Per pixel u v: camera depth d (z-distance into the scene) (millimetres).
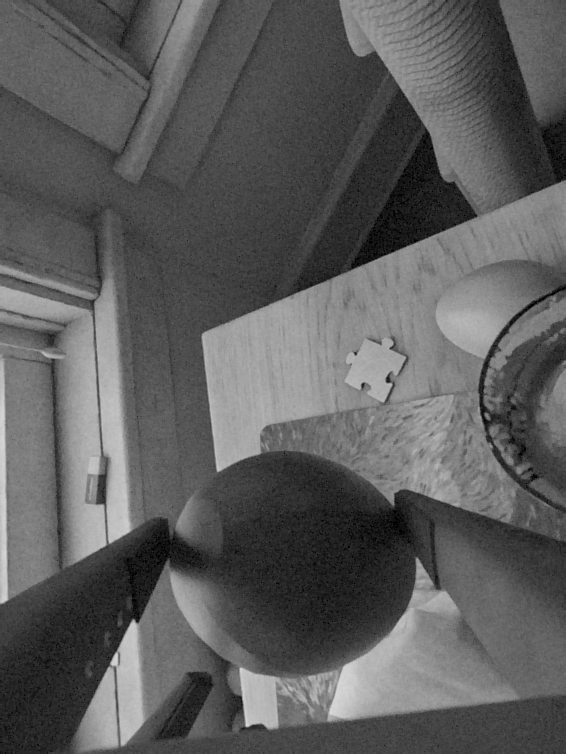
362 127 1068
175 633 689
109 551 113
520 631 71
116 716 611
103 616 94
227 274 1025
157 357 792
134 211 820
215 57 765
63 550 705
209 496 130
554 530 304
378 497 142
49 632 77
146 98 722
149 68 730
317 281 1215
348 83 991
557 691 63
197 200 890
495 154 517
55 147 695
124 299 723
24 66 609
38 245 666
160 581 690
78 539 690
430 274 368
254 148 917
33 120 661
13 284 646
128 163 730
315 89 944
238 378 455
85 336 737
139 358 762
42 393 746
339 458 388
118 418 675
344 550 122
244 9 759
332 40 915
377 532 130
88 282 714
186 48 698
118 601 102
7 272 632
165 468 748
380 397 375
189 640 705
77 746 642
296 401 418
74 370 741
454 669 297
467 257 355
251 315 456
